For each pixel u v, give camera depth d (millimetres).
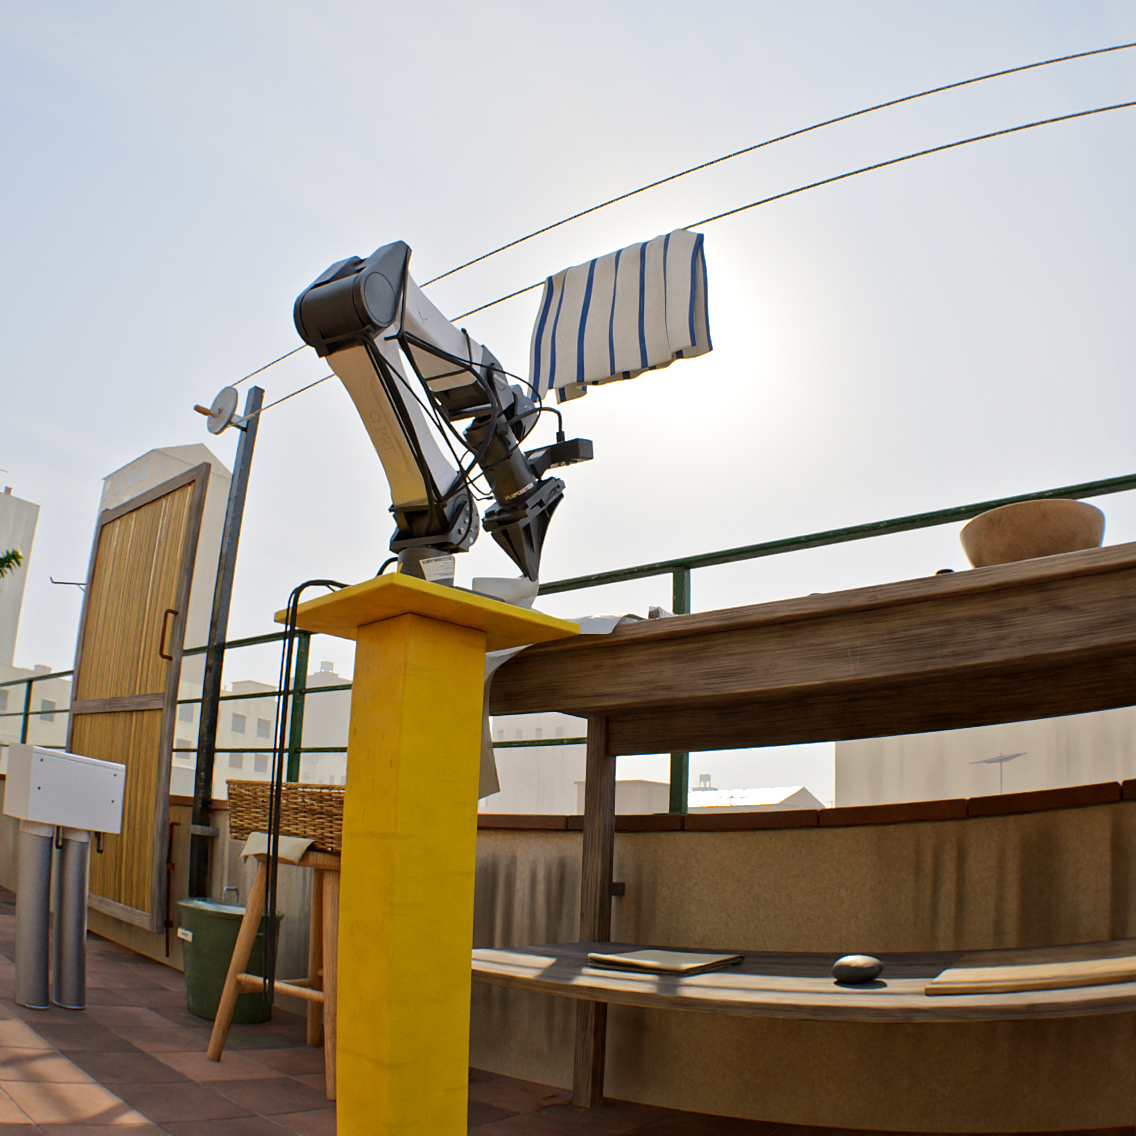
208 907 1866
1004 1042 1112
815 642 933
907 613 877
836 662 912
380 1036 793
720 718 1491
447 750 907
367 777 898
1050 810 1187
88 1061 1246
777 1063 1325
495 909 1763
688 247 1665
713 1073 1386
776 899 1421
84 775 1733
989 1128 1071
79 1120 946
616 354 1689
